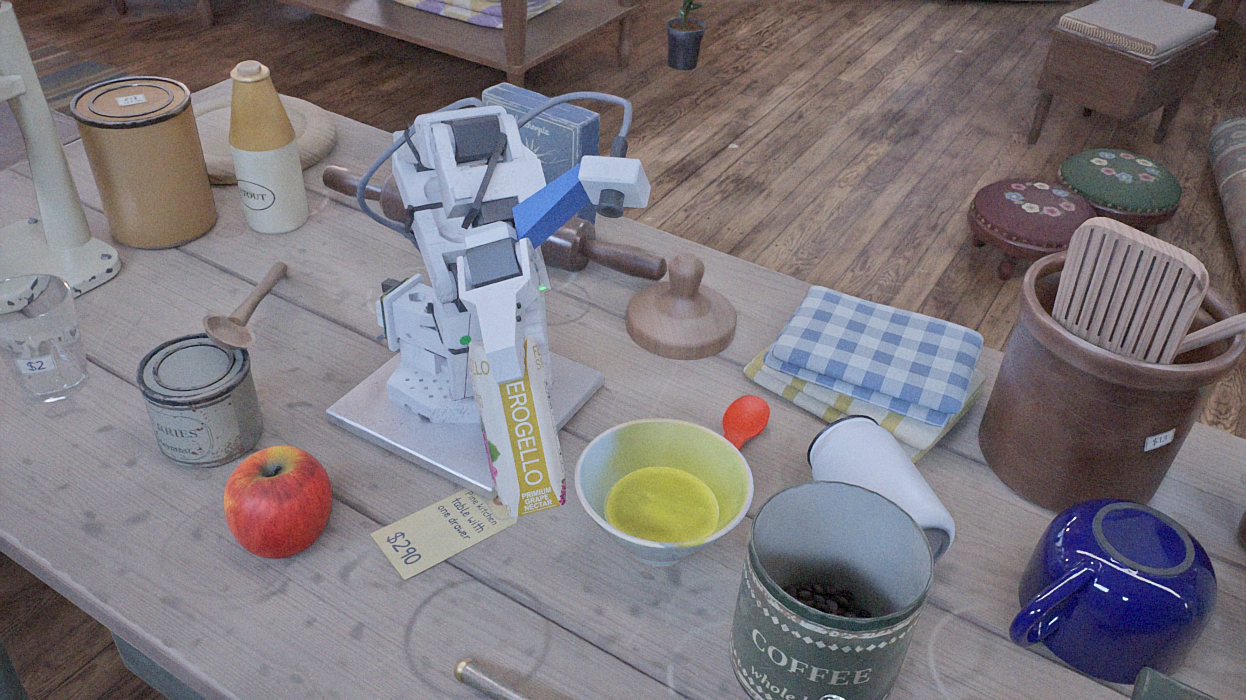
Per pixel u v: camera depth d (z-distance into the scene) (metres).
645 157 2.843
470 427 0.774
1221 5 3.351
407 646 0.634
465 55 2.878
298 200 1.000
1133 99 2.720
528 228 0.598
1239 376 2.164
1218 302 0.712
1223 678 0.642
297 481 0.658
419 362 0.799
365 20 3.034
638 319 0.888
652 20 3.695
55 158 0.901
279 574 0.675
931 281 2.405
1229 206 2.596
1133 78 2.699
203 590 0.662
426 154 0.629
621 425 0.709
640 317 0.889
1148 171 2.520
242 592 0.662
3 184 1.060
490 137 0.609
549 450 0.578
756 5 3.869
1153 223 2.475
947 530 0.664
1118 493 0.724
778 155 2.888
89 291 0.917
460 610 0.658
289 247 0.988
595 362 0.867
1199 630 0.613
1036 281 0.743
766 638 0.572
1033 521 0.742
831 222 2.603
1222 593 0.697
